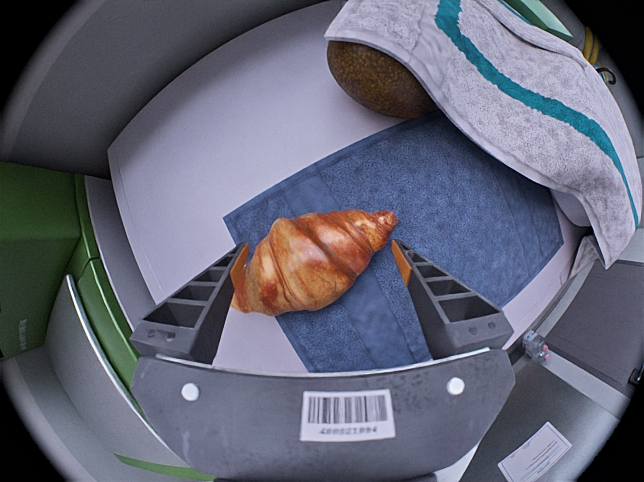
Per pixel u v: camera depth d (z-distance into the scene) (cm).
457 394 5.0
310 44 16.6
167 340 7.2
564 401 33.1
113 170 18.4
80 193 16.5
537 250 15.9
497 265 16.3
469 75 11.1
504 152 12.6
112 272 18.7
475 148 16.0
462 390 5.1
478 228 16.3
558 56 5.5
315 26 16.5
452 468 24.8
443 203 16.4
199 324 8.2
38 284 11.6
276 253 13.6
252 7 14.2
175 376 5.6
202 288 10.7
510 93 10.7
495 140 12.7
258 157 17.4
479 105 12.2
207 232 17.9
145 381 5.2
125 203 18.4
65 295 14.8
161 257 18.3
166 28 10.8
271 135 17.3
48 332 16.2
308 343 17.5
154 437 15.0
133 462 18.6
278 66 16.9
